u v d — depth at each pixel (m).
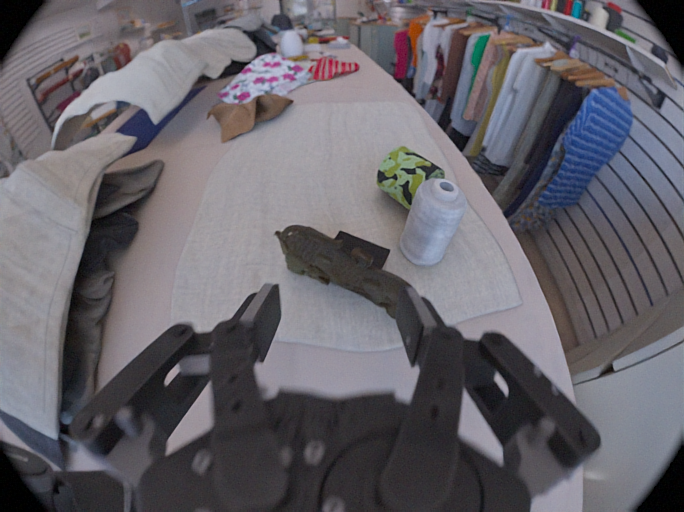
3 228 0.069
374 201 0.261
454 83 1.253
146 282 0.206
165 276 0.210
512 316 0.182
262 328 0.092
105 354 0.156
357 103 0.426
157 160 0.333
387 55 2.977
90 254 0.182
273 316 0.109
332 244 0.144
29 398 0.055
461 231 0.237
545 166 0.776
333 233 0.236
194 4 3.708
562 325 0.938
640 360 0.131
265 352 0.094
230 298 0.196
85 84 1.727
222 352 0.064
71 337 0.141
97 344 0.155
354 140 0.338
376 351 0.173
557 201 0.790
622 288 0.601
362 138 0.342
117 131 0.512
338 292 0.201
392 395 0.055
